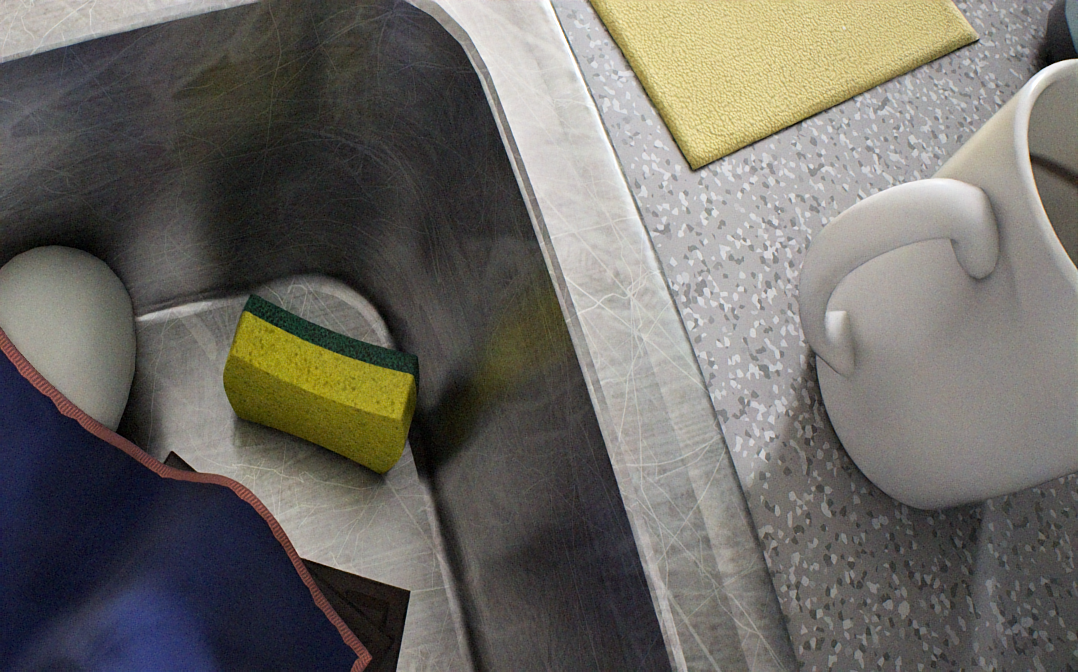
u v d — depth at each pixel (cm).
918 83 28.3
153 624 30.1
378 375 35.1
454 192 32.0
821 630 21.1
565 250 25.2
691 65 28.2
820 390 23.5
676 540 21.9
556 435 26.4
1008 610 21.1
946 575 21.5
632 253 25.0
